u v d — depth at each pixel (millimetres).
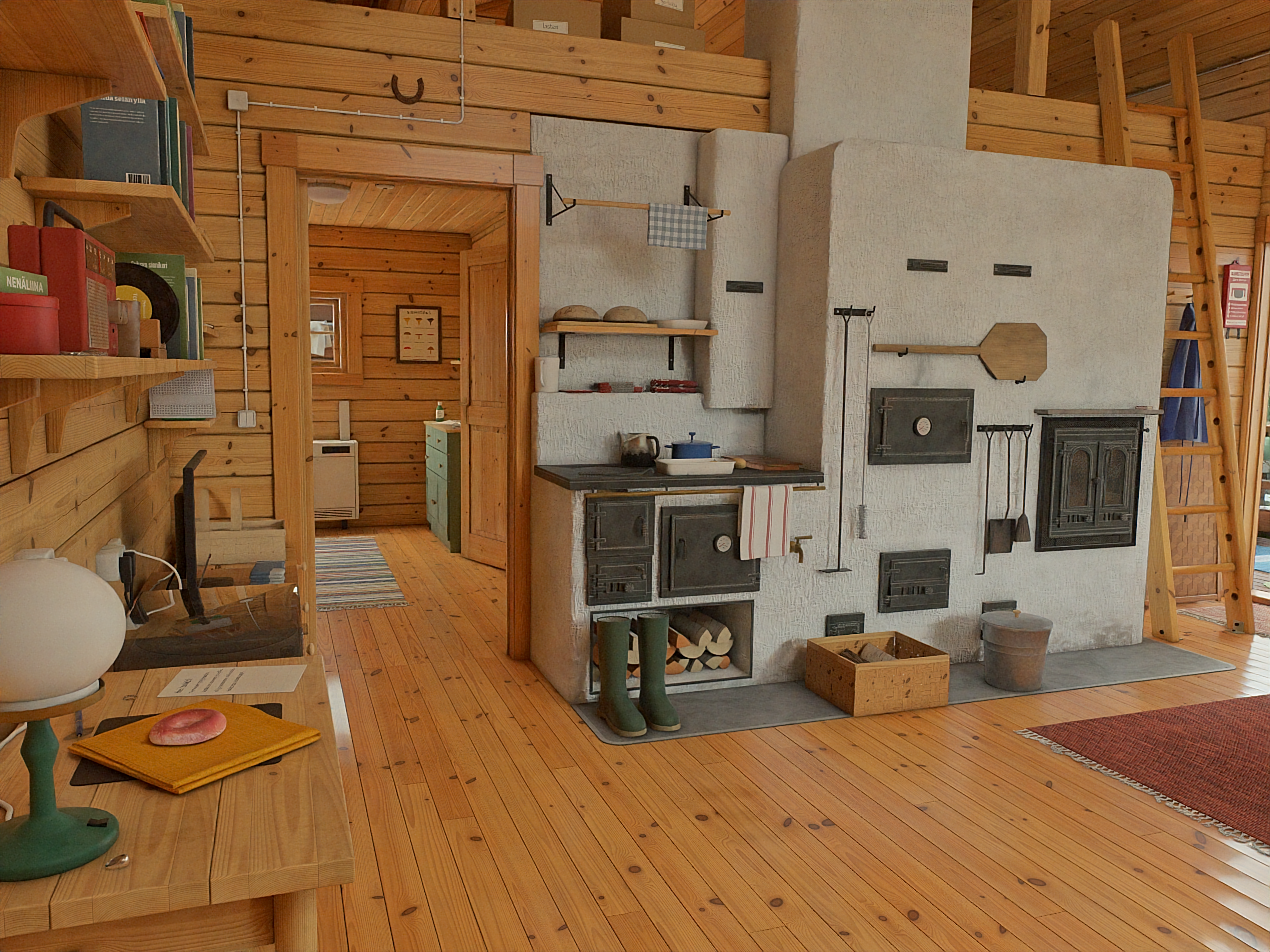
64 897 986
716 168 4155
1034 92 4883
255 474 3842
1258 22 5237
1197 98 5093
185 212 1946
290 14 3708
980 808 2878
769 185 4236
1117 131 4924
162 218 1955
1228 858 2599
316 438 7538
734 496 3844
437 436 6964
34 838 1052
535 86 4047
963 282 4100
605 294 4244
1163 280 4474
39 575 1019
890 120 4355
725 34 7551
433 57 3904
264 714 1452
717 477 3785
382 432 7700
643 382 4345
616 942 2180
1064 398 4344
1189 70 5099
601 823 2749
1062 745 3356
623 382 4207
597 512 3610
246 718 1443
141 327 1858
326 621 4862
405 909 2301
